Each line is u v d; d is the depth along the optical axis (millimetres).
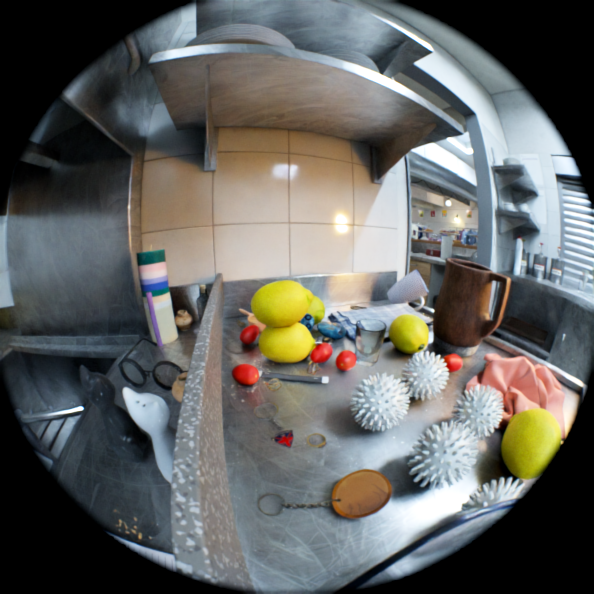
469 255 1686
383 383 198
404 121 353
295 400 260
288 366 340
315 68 213
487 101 712
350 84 252
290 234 563
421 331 318
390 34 215
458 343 308
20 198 166
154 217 442
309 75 234
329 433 202
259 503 115
